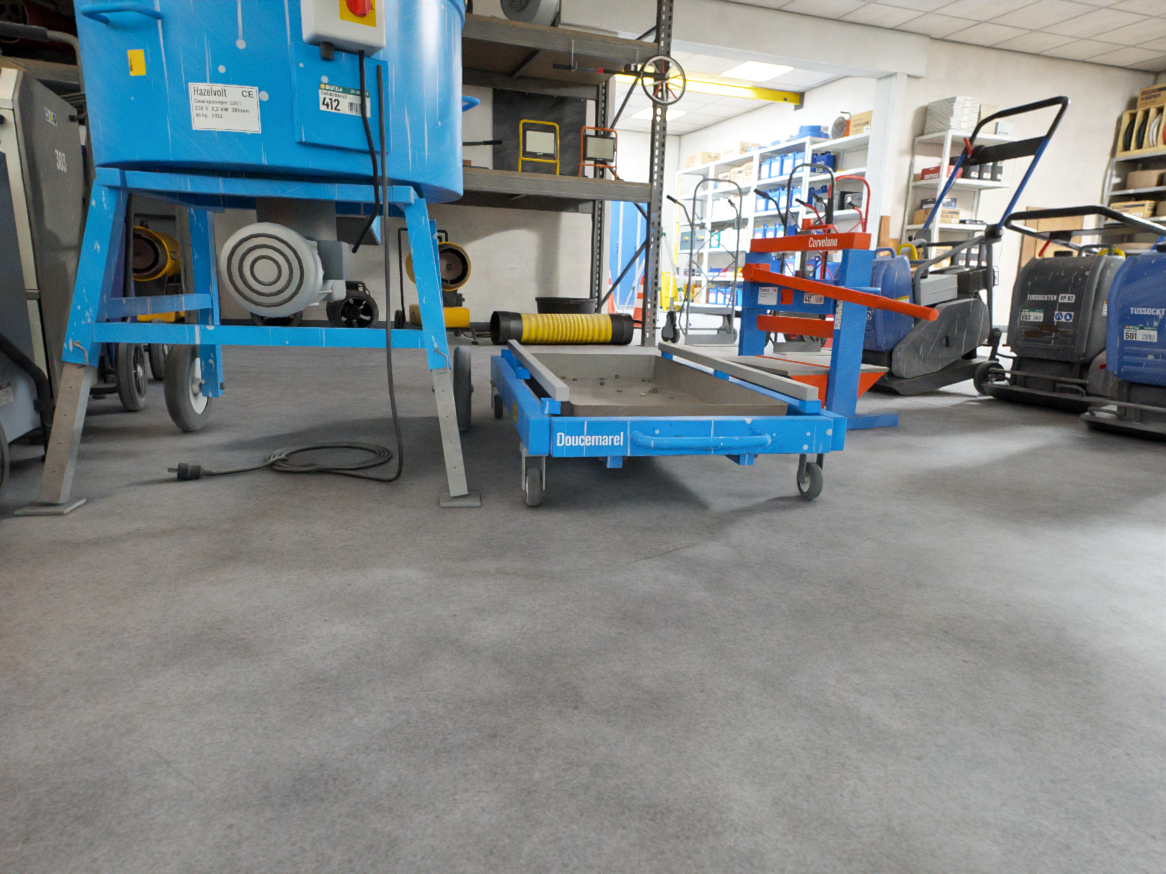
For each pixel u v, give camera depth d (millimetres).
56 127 1971
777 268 8979
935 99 7156
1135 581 1206
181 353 1971
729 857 599
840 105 8377
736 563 1219
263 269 1411
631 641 945
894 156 7057
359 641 925
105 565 1140
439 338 1496
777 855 604
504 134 5809
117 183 1386
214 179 1425
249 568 1141
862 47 6699
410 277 5335
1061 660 939
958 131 6831
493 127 5769
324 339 1467
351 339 1475
